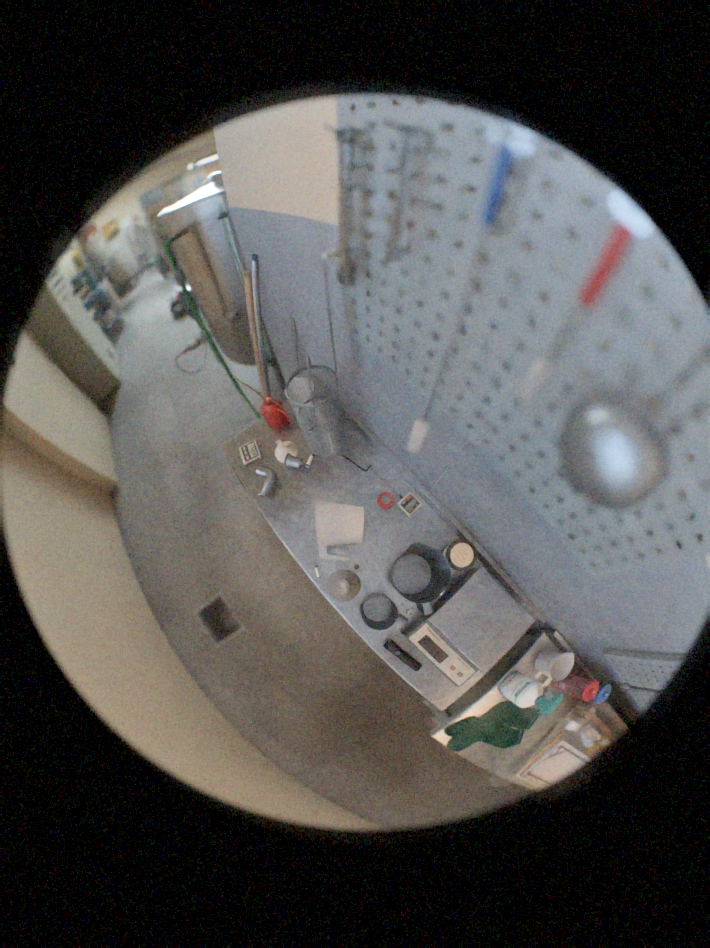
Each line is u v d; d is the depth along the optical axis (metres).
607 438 0.155
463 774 0.900
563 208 0.108
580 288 0.157
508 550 0.620
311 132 0.179
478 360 0.332
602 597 0.371
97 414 1.821
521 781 0.355
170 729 0.632
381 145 0.156
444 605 0.637
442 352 0.379
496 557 0.704
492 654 0.573
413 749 1.060
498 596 0.641
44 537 0.687
